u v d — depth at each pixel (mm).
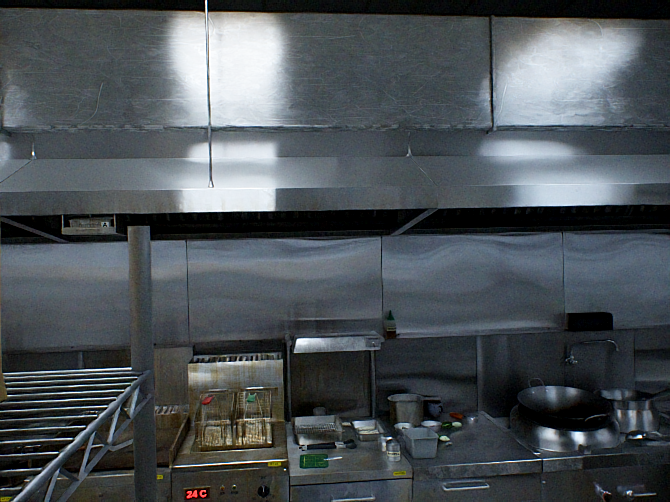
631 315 3811
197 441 2992
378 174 2805
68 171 2752
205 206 2542
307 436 3014
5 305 3405
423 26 3048
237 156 3050
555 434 2980
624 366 3684
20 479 2701
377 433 3059
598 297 3787
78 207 2487
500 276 3717
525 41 3106
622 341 3682
